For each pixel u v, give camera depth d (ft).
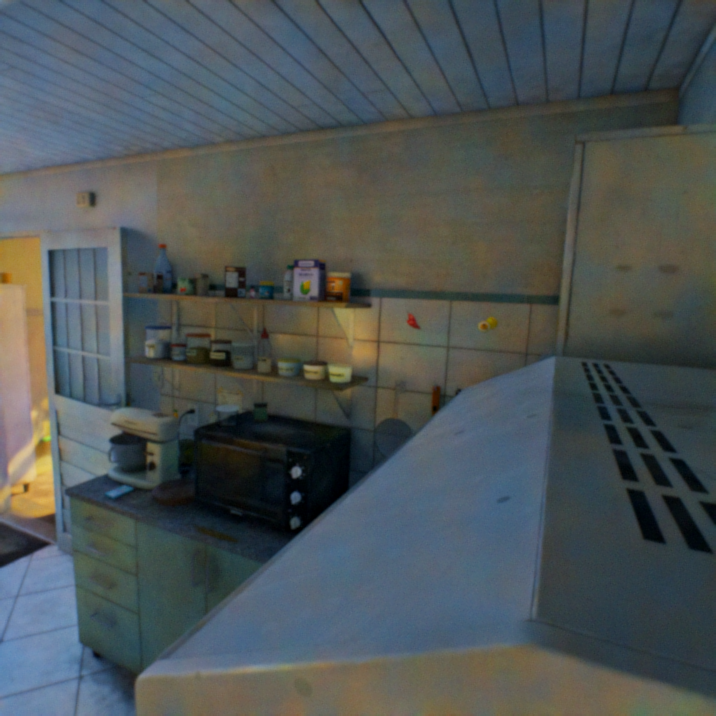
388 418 6.118
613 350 2.590
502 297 5.609
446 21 3.729
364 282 6.358
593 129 5.012
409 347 6.187
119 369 7.919
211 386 7.729
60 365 9.398
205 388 7.791
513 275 5.534
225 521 5.872
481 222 5.621
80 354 9.087
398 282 6.152
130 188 8.026
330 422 6.832
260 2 3.572
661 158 2.395
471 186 5.624
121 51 4.391
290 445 5.504
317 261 5.924
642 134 2.418
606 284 2.569
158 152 7.650
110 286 7.824
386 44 4.120
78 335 9.050
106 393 8.882
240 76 4.852
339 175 6.339
